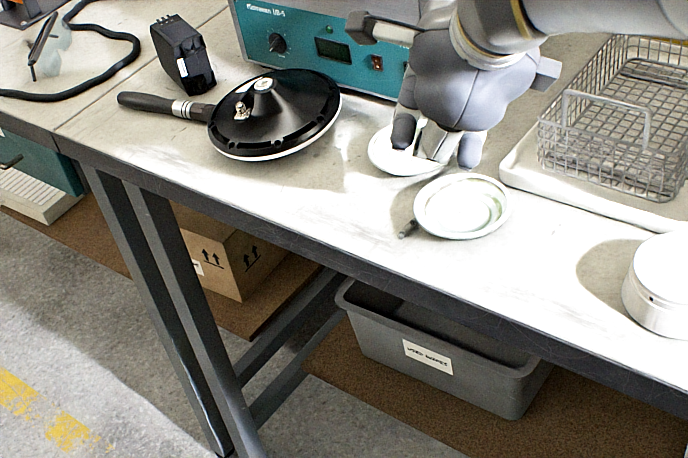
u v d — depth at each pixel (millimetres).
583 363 708
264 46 1067
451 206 841
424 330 1672
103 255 2036
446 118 634
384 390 1591
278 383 1677
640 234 777
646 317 692
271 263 1874
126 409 1925
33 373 2063
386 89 976
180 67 1069
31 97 1169
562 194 815
